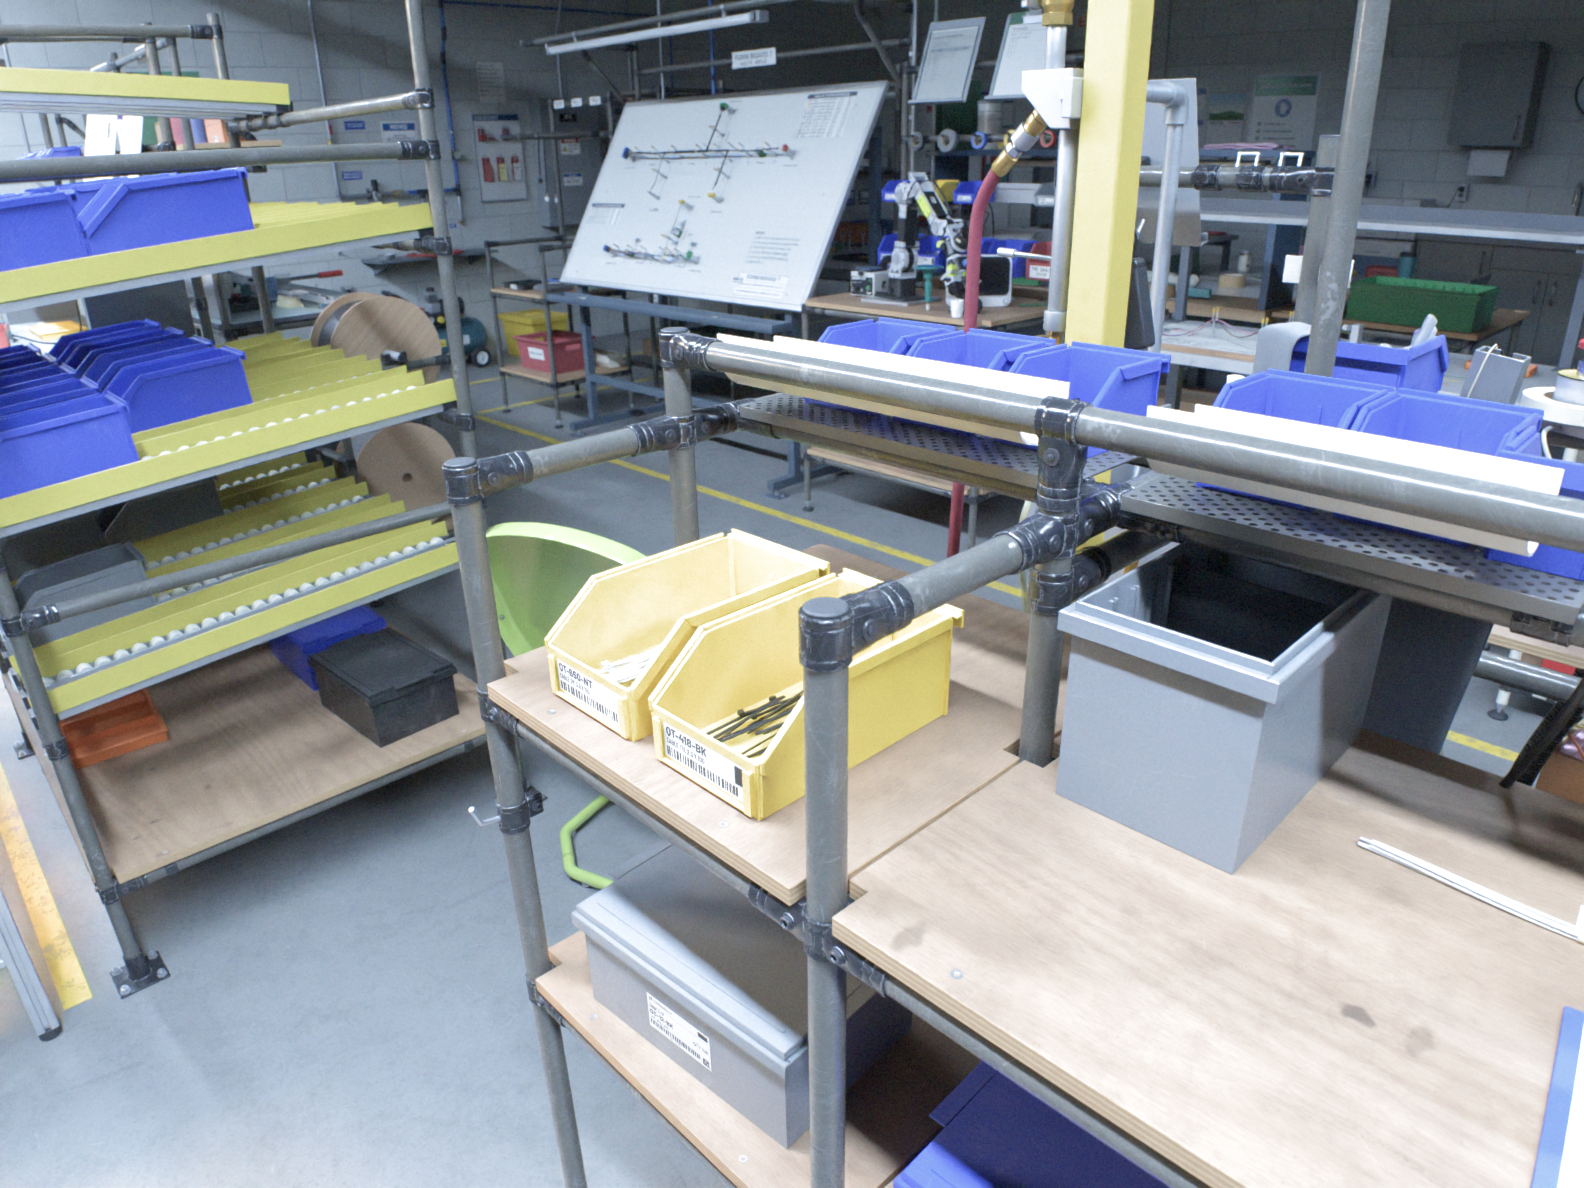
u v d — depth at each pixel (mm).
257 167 3613
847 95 4209
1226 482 697
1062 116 1048
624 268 4957
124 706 2306
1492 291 3261
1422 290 3267
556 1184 1479
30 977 1668
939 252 3955
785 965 964
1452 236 6307
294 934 1977
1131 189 1068
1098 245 1080
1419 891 675
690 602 1049
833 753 636
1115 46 1002
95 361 2083
